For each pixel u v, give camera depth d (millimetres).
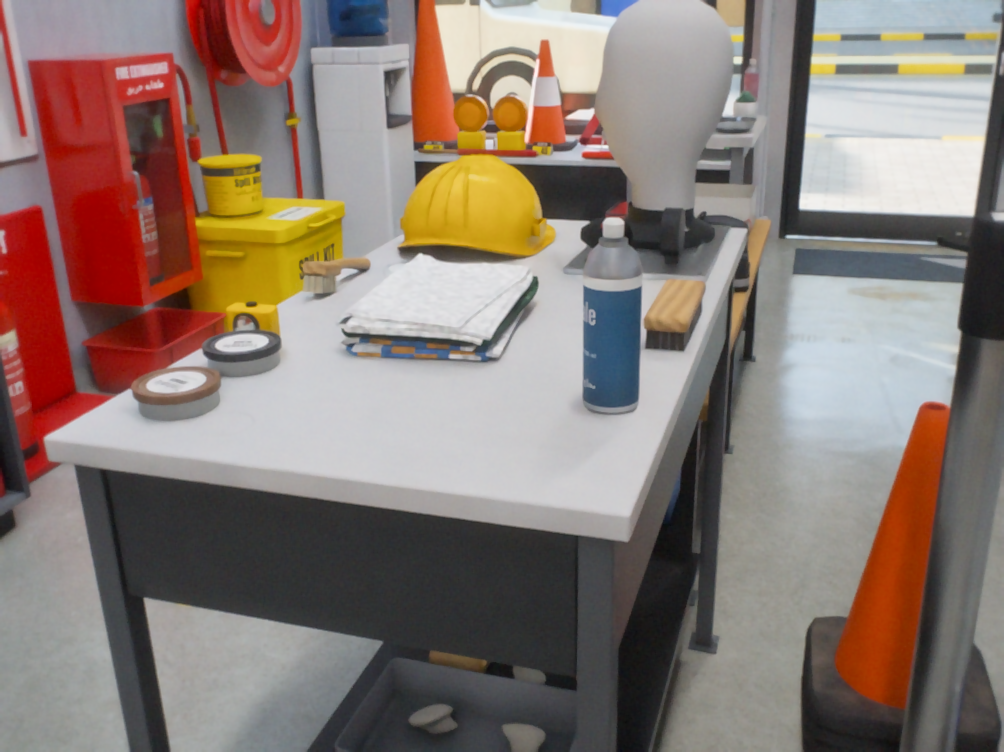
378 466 856
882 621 1564
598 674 846
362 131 4348
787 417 2906
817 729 1587
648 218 1526
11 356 2603
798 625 1966
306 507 887
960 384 1072
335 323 1229
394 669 1483
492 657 881
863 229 4803
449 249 1567
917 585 1527
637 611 1697
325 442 904
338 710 1481
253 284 3410
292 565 916
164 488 931
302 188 4361
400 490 825
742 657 1877
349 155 4404
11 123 2823
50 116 2921
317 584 914
